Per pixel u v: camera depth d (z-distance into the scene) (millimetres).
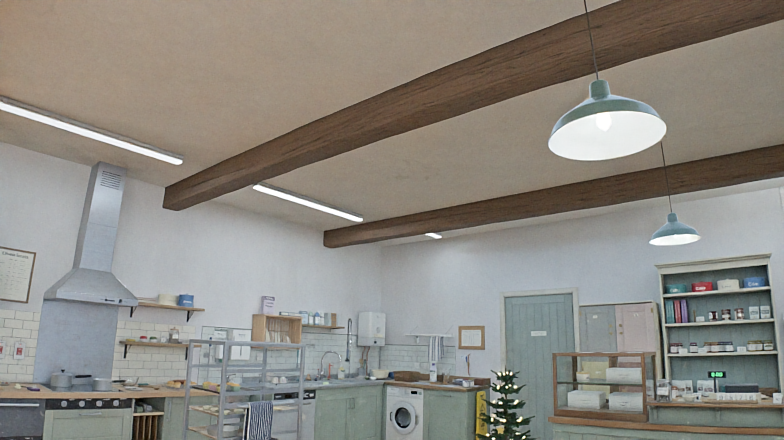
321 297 6260
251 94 2865
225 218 5262
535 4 2002
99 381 3514
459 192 4671
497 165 3932
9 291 3448
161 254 4599
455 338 6223
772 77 2364
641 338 4269
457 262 6460
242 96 2889
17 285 3505
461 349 6127
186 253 4821
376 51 2409
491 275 6074
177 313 4643
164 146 3674
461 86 2425
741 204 4329
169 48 2373
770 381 3779
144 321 4358
